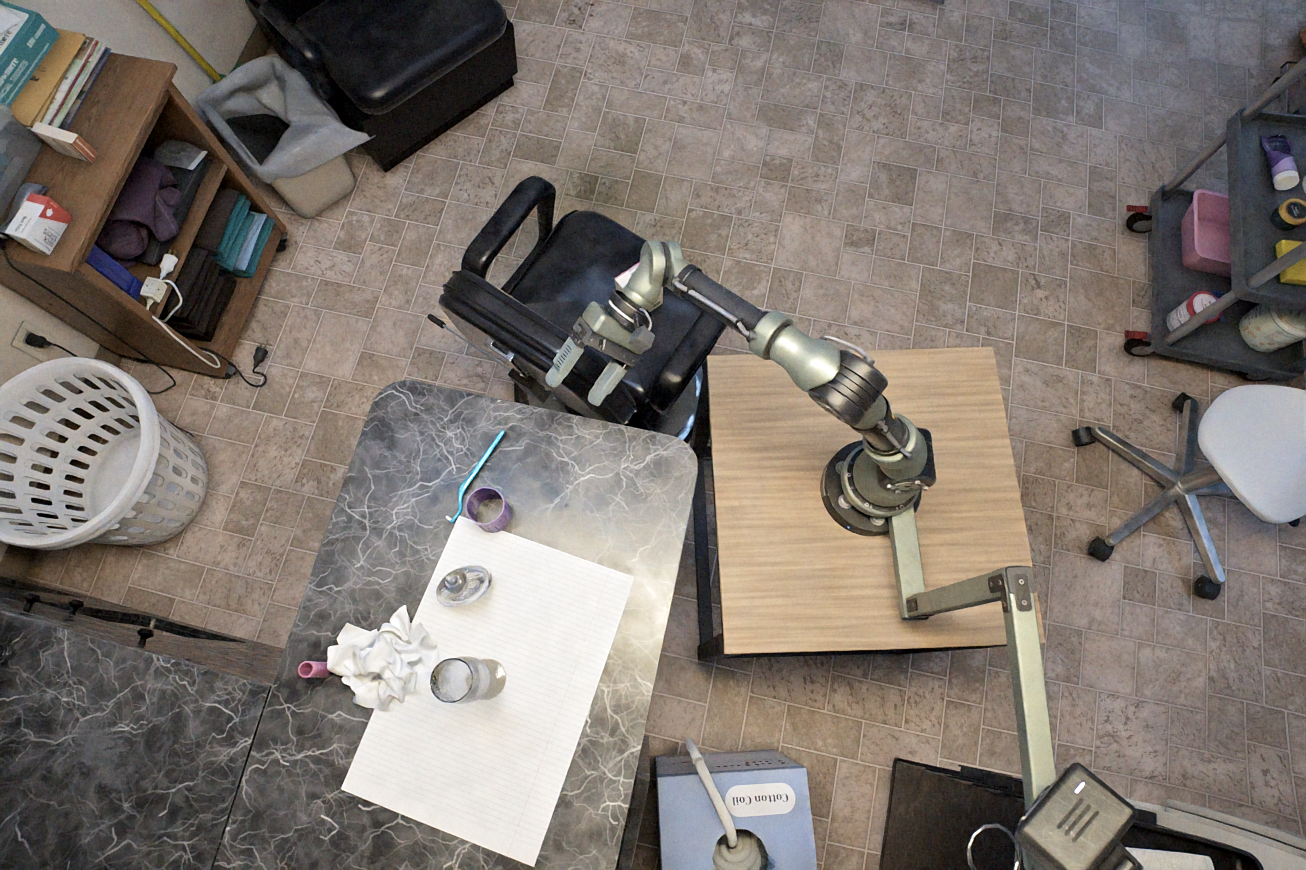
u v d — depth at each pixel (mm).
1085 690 2033
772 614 1342
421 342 2342
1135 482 2211
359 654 1113
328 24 2225
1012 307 2384
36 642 1156
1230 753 1981
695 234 2463
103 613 1723
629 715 1129
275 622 2083
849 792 1957
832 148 2565
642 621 1171
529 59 2675
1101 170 2544
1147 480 2213
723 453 1432
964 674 2047
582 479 1240
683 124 2593
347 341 2342
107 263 1784
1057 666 2053
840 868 1901
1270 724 2004
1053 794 708
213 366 2115
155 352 2141
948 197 2507
